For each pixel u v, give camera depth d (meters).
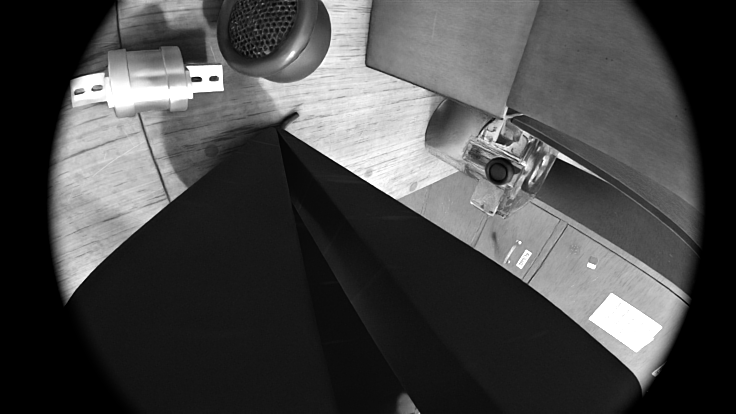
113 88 0.095
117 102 0.099
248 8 0.117
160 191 0.155
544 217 1.022
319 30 0.124
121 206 0.144
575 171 1.241
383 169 0.284
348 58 0.192
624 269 0.852
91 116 0.113
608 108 0.100
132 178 0.141
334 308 0.053
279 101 0.177
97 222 0.138
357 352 0.051
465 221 1.318
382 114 0.243
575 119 0.112
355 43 0.189
